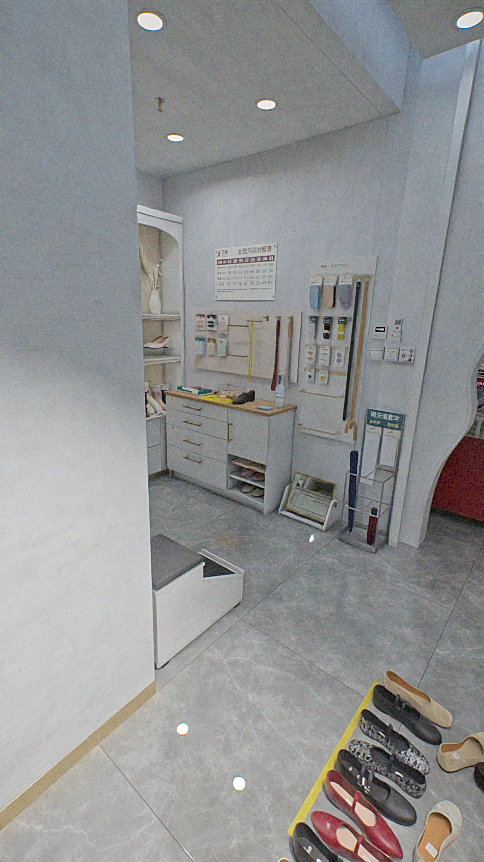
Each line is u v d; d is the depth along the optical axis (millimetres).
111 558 1323
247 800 1291
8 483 1021
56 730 1293
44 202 958
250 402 3173
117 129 1060
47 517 1120
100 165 1043
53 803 1273
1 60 848
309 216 2751
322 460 3062
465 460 2890
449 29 1837
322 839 1195
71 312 1058
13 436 1007
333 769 1384
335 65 1896
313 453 3101
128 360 1221
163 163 3168
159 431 3611
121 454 1270
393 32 2049
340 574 2411
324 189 2651
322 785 1337
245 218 3080
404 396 2580
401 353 2511
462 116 2038
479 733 1495
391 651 1871
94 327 1116
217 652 1833
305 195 2741
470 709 1613
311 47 1777
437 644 1921
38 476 1077
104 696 1423
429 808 1289
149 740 1457
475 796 1327
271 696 1633
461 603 2203
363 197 2506
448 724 1529
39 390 1034
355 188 2526
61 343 1054
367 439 2732
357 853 1136
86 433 1161
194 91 2143
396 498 2638
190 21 1645
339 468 2982
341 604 2161
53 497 1122
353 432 2606
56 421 1085
